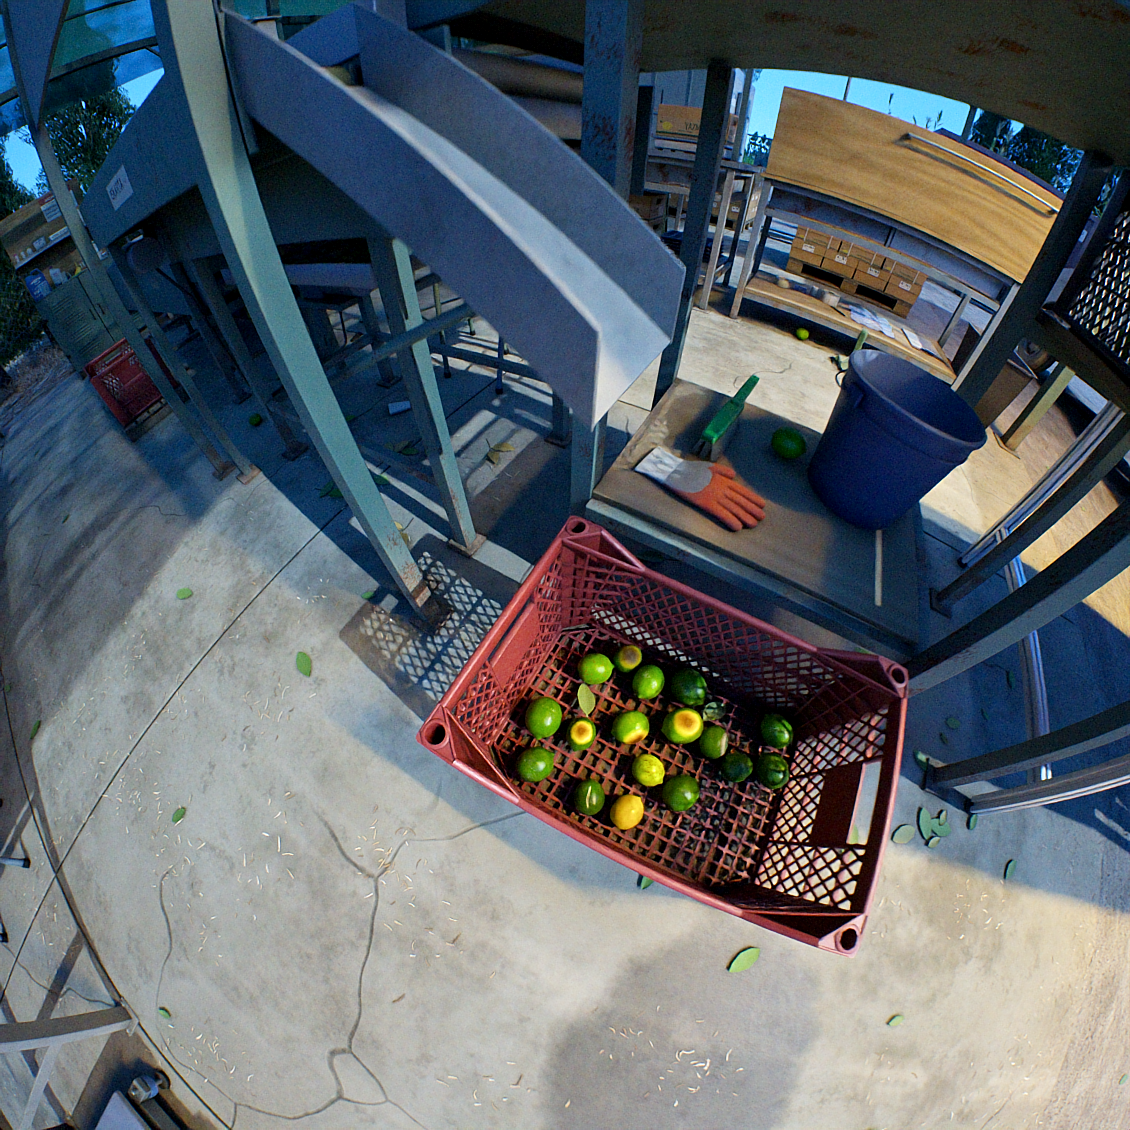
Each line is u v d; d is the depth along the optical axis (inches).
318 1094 12.09
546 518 41.93
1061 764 24.26
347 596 35.88
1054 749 14.99
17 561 36.22
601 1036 17.00
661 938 21.00
